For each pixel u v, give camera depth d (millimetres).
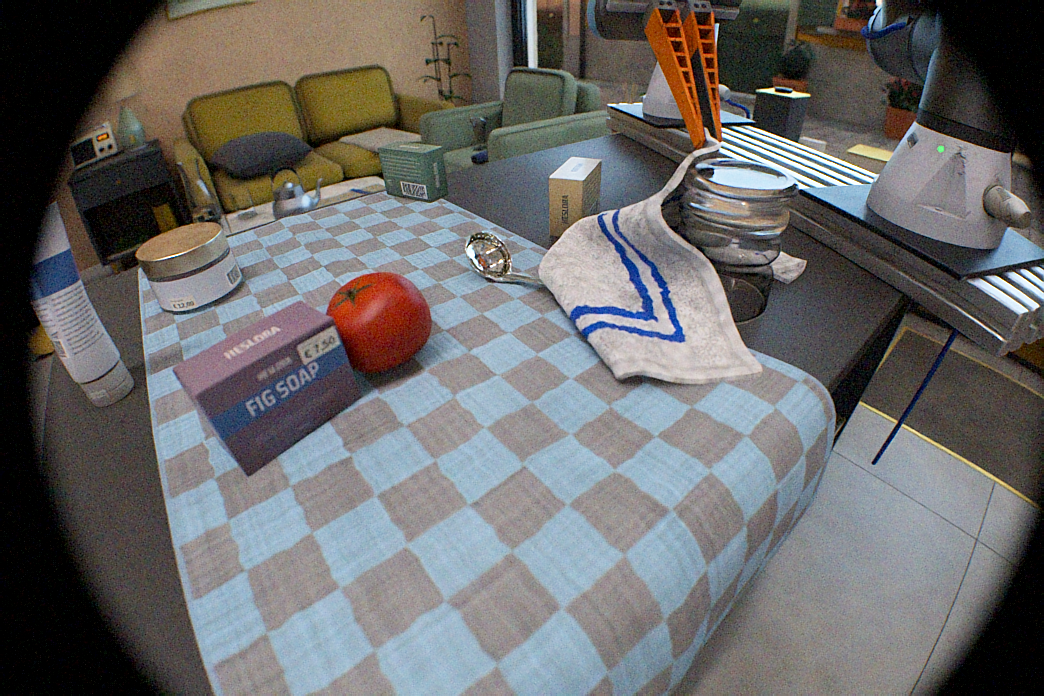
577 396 267
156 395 271
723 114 738
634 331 292
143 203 2178
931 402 1351
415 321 265
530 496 211
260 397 213
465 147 2288
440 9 2748
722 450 227
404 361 284
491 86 2998
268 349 211
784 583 936
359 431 247
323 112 2363
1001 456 1157
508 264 390
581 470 221
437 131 2154
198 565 182
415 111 2549
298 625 165
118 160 1780
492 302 352
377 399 267
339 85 2363
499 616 166
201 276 338
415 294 268
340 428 249
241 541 193
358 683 147
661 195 283
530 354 300
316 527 200
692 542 195
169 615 164
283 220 497
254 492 215
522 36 2765
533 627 163
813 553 987
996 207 299
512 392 270
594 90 2035
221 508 207
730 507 209
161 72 1955
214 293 352
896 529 1017
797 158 543
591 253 351
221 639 158
